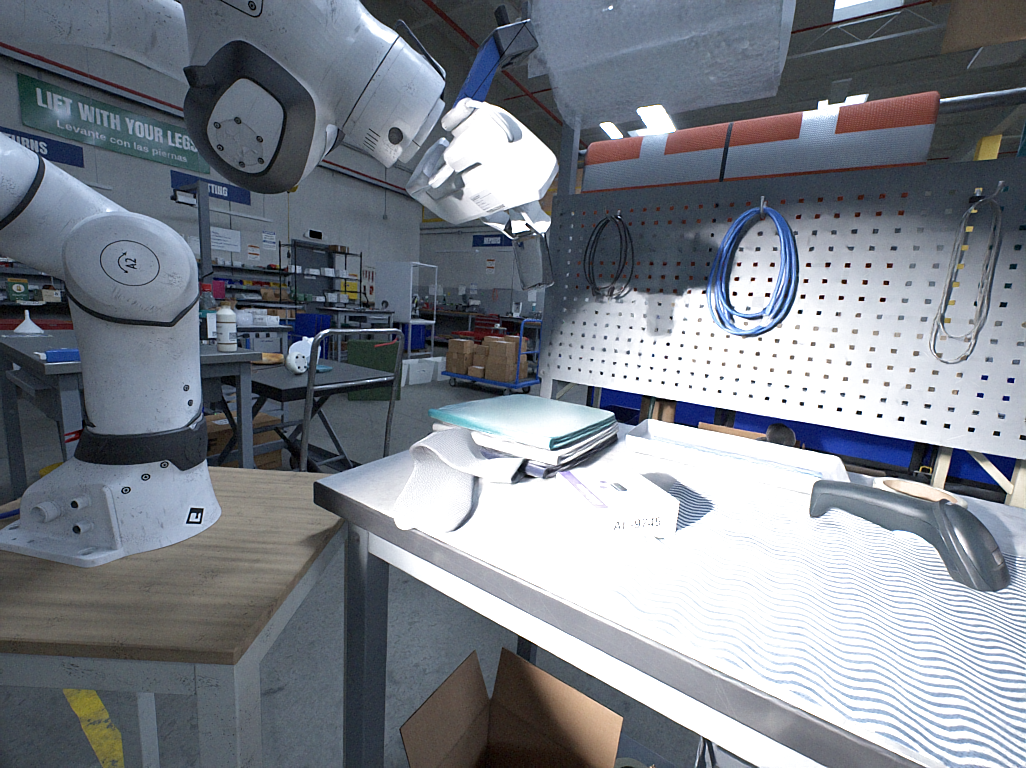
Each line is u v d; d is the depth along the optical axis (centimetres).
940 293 60.8
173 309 46.0
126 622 39.5
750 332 70.0
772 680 28.5
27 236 44.6
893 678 29.4
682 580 38.6
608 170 90.5
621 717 72.1
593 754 73.3
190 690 38.1
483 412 69.9
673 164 83.5
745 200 72.5
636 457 71.3
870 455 305.7
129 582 44.7
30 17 31.9
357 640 56.9
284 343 329.3
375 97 32.4
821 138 71.0
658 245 80.9
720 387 77.5
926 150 64.2
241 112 31.3
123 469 48.8
